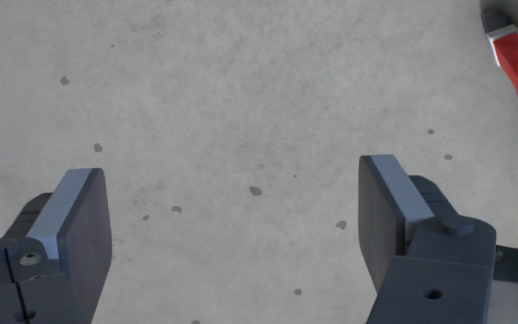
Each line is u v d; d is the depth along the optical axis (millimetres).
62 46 1069
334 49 1034
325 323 1226
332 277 1188
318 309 1216
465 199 1110
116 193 1162
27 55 1080
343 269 1180
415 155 1088
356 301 1203
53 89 1099
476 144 1072
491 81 1032
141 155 1130
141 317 1257
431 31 1011
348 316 1216
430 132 1071
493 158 1078
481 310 82
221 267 1200
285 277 1196
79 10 1045
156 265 1210
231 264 1196
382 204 132
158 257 1203
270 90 1067
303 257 1178
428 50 1022
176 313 1246
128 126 1112
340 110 1070
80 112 1110
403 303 84
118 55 1067
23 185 1171
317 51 1037
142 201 1163
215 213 1160
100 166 1144
